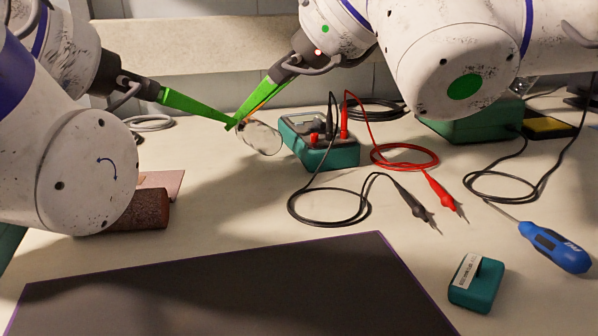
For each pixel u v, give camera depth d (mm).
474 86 408
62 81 481
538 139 809
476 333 407
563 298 446
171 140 849
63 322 426
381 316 423
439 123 817
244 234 556
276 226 571
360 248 521
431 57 382
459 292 430
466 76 396
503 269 461
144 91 520
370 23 517
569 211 592
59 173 325
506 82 411
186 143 834
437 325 412
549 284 465
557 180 672
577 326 414
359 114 924
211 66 882
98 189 360
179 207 620
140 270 493
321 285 464
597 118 909
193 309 436
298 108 1013
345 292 454
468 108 430
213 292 458
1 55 288
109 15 885
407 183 672
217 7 918
